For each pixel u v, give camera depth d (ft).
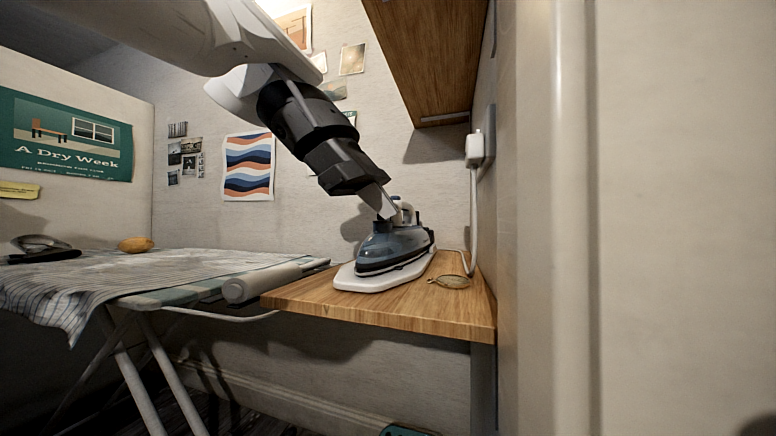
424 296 0.663
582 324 0.206
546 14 0.229
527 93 0.265
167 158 2.921
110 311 2.638
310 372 2.152
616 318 0.186
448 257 1.385
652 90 0.181
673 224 0.176
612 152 0.189
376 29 0.895
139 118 2.882
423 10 0.814
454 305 0.592
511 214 0.317
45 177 2.219
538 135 0.243
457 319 0.507
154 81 3.044
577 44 0.212
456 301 0.622
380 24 0.873
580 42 0.211
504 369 0.361
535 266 0.247
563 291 0.211
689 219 0.173
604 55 0.192
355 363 2.001
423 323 0.516
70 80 2.364
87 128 2.462
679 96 0.176
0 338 1.998
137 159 2.864
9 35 3.180
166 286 1.001
